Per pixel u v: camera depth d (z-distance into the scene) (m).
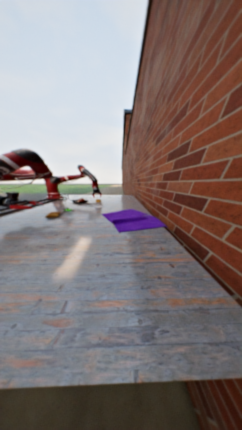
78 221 0.573
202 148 0.347
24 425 0.367
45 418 0.378
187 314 0.169
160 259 0.291
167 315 0.168
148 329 0.152
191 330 0.151
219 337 0.144
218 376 0.115
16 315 0.167
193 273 0.247
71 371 0.118
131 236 0.416
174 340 0.141
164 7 0.635
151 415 0.384
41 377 0.114
